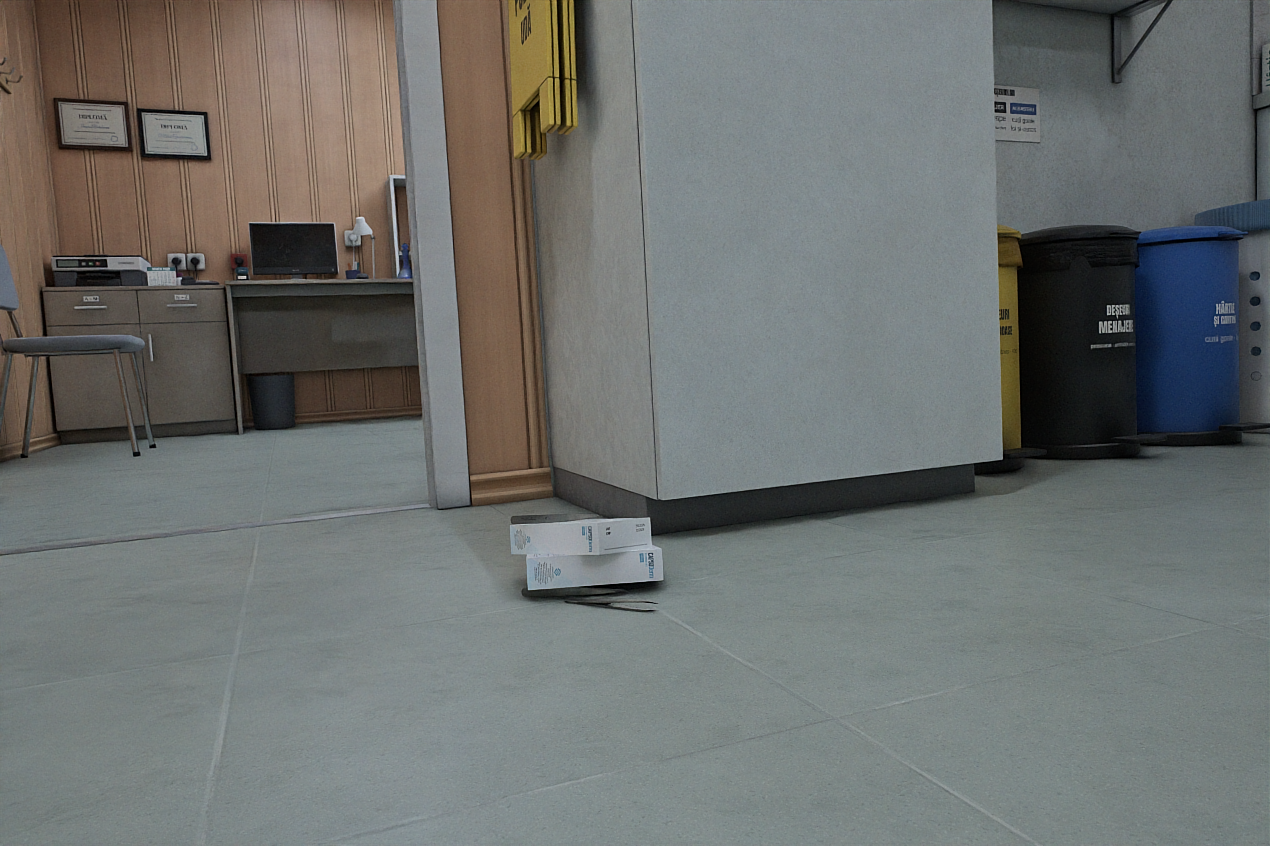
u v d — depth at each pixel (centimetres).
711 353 122.7
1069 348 181.7
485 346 164.9
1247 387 212.7
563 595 96.9
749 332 124.8
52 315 411.9
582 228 143.1
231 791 55.0
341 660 79.0
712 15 120.5
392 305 505.8
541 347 169.1
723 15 121.1
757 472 126.3
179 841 49.3
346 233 498.8
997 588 90.8
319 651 82.0
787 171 126.1
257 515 167.0
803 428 129.0
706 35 120.3
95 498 206.6
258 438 390.7
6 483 252.6
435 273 159.6
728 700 65.1
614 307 132.2
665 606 90.6
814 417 129.6
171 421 432.5
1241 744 54.1
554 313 161.3
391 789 54.0
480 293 164.1
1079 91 219.0
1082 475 162.0
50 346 315.0
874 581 96.1
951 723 59.1
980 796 49.5
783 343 127.0
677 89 119.0
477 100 162.4
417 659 78.2
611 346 134.6
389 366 506.6
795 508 136.6
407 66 156.2
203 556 130.2
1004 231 165.3
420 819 50.2
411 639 84.1
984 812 47.8
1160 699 61.3
